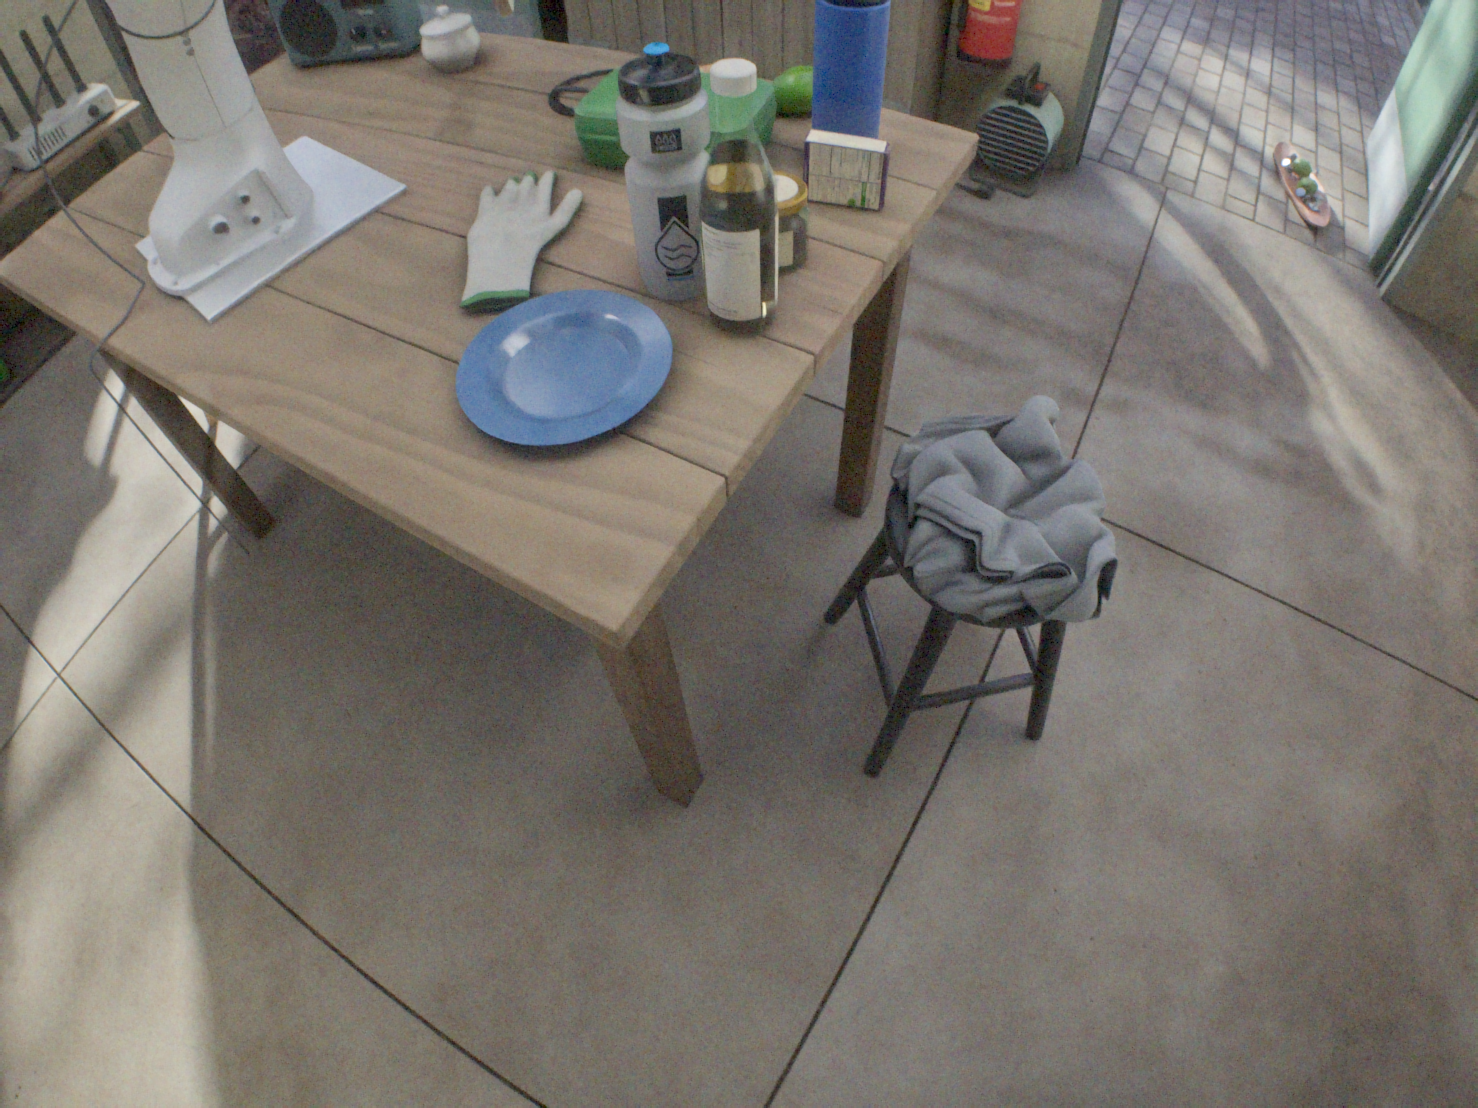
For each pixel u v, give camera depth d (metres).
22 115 1.717
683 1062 1.021
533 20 2.279
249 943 1.096
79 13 1.711
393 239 0.815
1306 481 1.529
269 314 0.759
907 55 1.848
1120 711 1.281
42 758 1.251
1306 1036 0.977
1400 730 1.227
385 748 1.275
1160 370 1.700
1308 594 1.385
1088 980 1.057
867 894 1.143
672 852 1.184
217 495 1.395
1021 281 1.861
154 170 0.975
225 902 1.129
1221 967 1.049
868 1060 1.016
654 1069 1.016
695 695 1.320
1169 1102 0.952
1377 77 2.760
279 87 1.083
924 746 1.263
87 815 1.196
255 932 1.106
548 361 0.691
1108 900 1.118
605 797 1.231
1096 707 1.286
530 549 0.593
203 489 1.587
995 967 1.077
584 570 0.582
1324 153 2.306
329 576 1.458
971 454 0.915
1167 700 1.287
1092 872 1.143
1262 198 2.110
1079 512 0.866
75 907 1.106
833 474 1.553
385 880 1.158
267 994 1.055
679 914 1.134
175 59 0.622
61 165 1.681
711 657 1.356
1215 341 1.755
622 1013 1.058
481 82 1.020
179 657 1.368
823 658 1.350
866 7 0.686
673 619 1.396
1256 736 1.242
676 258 0.688
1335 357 1.736
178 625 1.406
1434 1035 0.944
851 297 0.733
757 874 1.164
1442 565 1.409
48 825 1.182
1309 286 1.884
